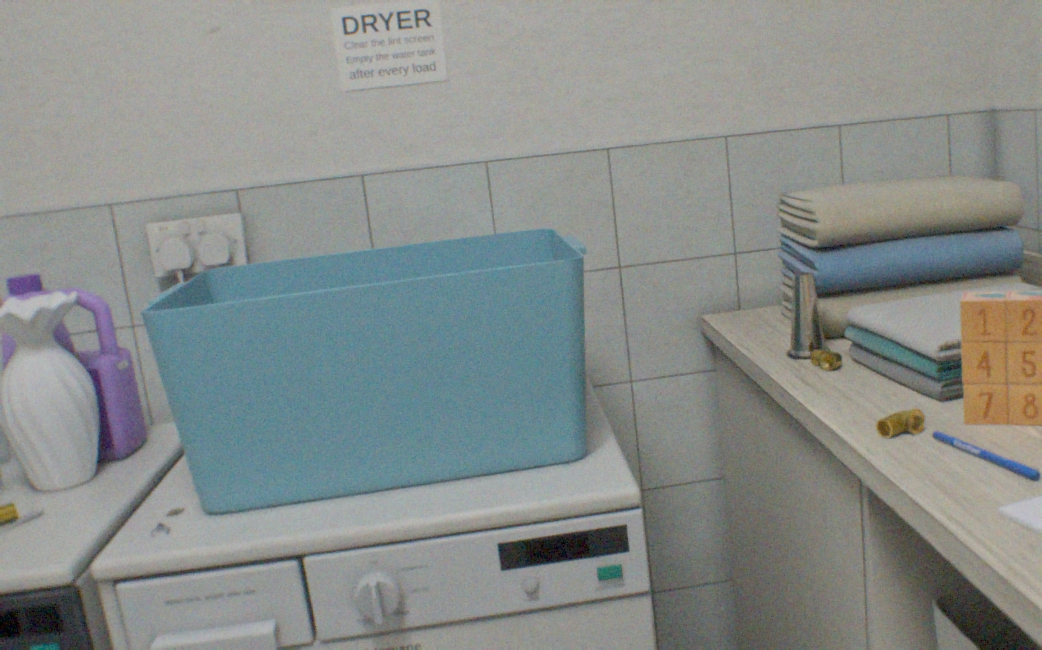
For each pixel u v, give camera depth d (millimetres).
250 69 1550
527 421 1183
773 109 1683
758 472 1529
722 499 1789
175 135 1550
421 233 1631
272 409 1122
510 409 1175
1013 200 1449
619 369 1719
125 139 1540
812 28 1669
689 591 1811
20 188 1529
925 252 1441
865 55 1690
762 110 1681
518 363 1163
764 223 1712
